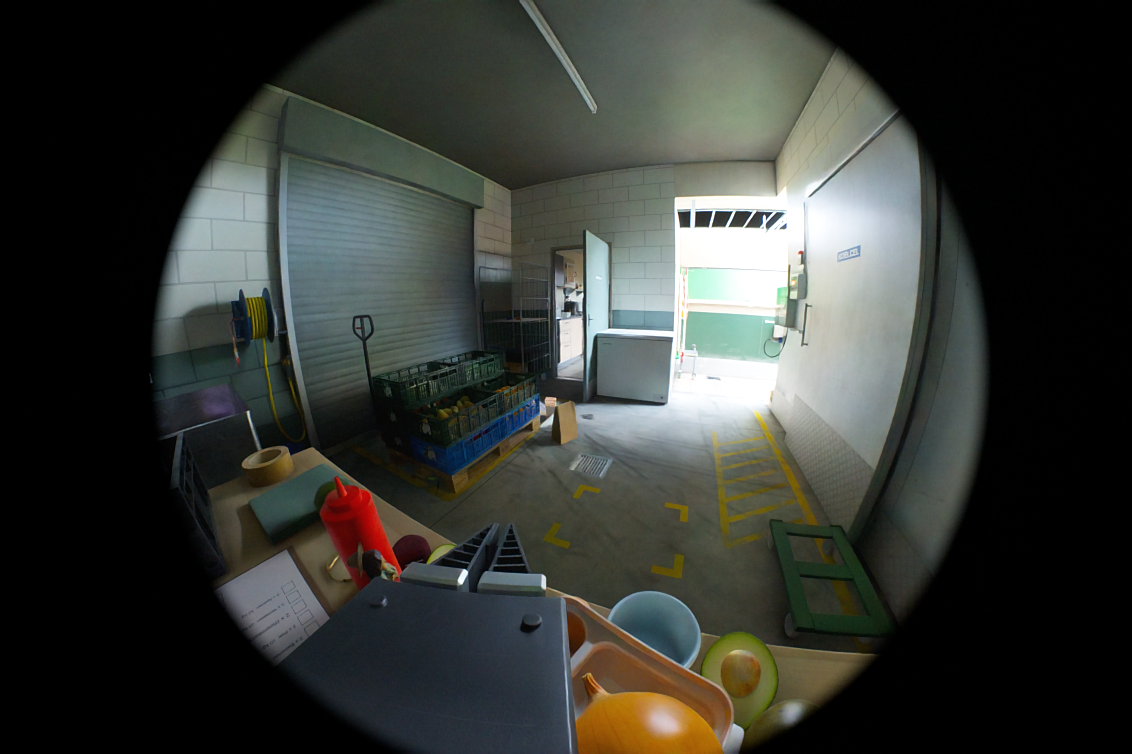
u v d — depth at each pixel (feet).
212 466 2.325
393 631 0.183
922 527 2.123
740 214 24.306
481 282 12.732
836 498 3.996
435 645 0.179
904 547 2.321
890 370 3.007
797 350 7.653
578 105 6.851
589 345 11.050
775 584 3.139
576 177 12.225
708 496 5.435
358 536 0.694
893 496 2.813
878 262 3.233
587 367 11.049
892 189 2.617
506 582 0.302
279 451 1.581
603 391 11.837
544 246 13.736
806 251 6.804
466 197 10.193
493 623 0.221
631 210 11.645
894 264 2.845
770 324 13.483
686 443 7.826
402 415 5.845
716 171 9.763
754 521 4.514
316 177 5.411
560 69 5.305
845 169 3.765
